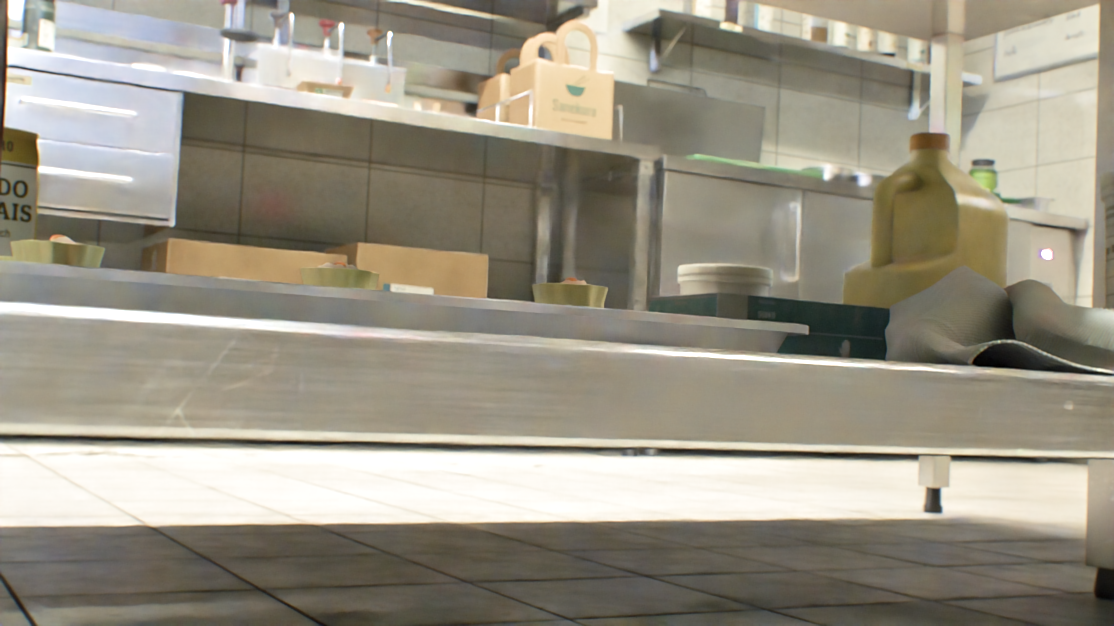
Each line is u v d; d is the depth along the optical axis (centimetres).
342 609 106.9
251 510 181.2
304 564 131.6
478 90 425.2
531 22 444.6
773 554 158.3
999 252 153.7
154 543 142.3
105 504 180.4
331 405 33.0
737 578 135.9
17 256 50.7
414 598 114.0
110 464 255.3
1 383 29.3
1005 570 153.1
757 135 476.9
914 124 527.8
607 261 410.0
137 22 379.1
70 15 370.3
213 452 308.5
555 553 149.6
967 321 58.9
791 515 212.4
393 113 344.0
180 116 320.4
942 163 153.1
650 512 206.2
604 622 106.6
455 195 429.6
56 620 96.7
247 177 396.5
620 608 113.7
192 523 162.6
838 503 241.8
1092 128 474.0
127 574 120.0
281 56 378.9
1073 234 475.5
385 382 33.7
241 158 395.7
